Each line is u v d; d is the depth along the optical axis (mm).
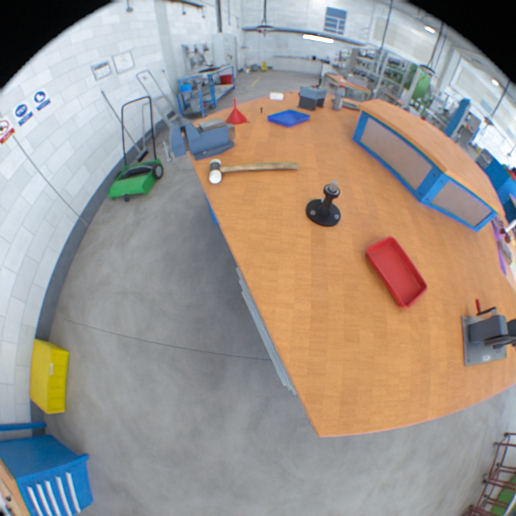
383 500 829
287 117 802
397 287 465
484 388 351
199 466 995
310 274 476
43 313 1159
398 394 378
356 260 493
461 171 406
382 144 604
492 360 372
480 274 501
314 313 445
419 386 380
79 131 954
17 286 817
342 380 395
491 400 999
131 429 1052
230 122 753
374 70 1578
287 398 1169
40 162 693
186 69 1748
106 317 1322
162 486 907
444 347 411
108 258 1503
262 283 467
